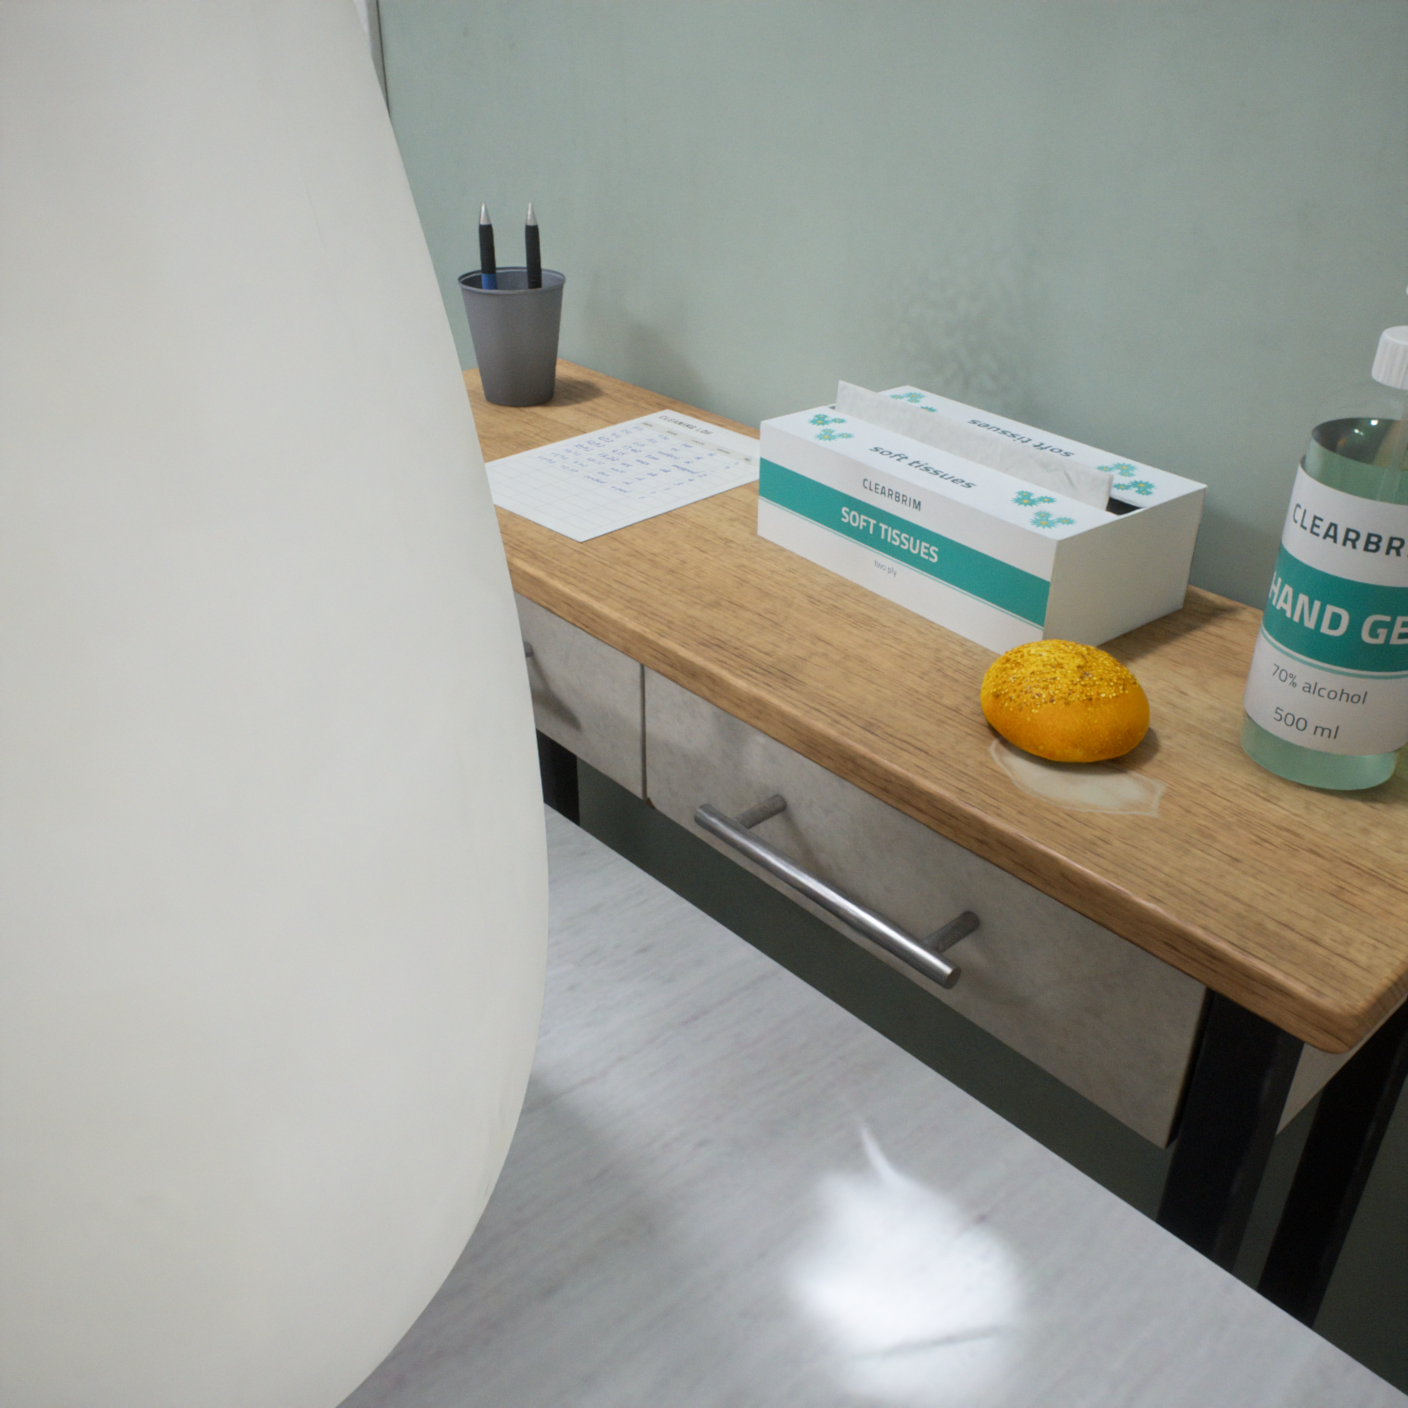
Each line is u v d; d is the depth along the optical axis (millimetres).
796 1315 309
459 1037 227
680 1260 322
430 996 216
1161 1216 589
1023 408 806
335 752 187
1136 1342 304
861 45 807
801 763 678
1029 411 804
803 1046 384
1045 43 717
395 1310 244
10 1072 179
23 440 154
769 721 634
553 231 1098
